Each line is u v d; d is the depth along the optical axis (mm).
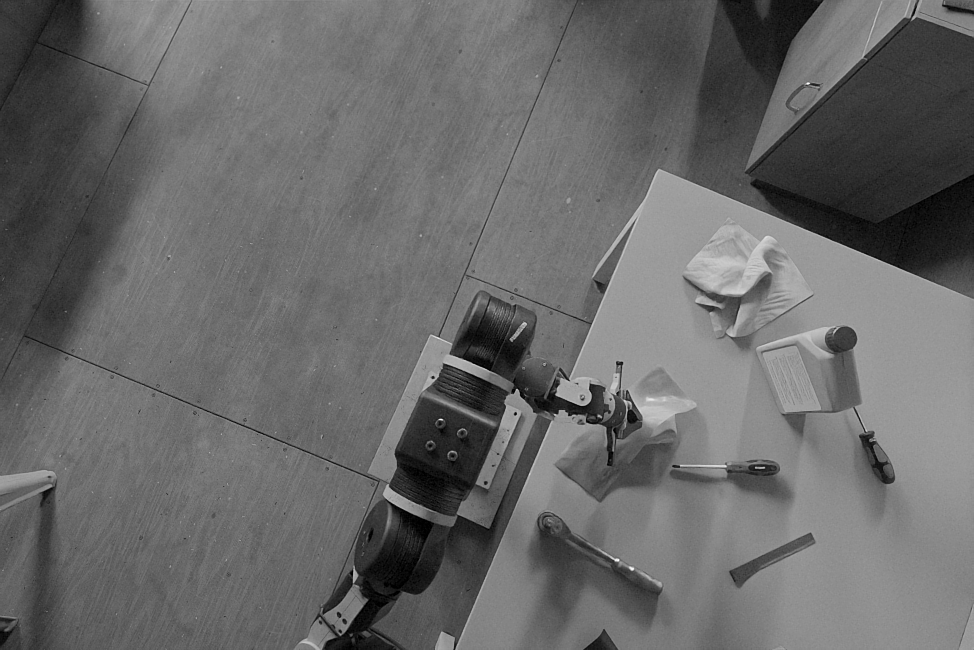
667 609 1220
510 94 2217
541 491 1249
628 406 1125
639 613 1219
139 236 2145
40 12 2206
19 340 2096
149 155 2184
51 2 2232
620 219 2156
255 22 2251
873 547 1236
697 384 1278
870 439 1239
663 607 1220
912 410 1272
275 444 2052
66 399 2070
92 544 2009
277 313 2110
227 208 2159
